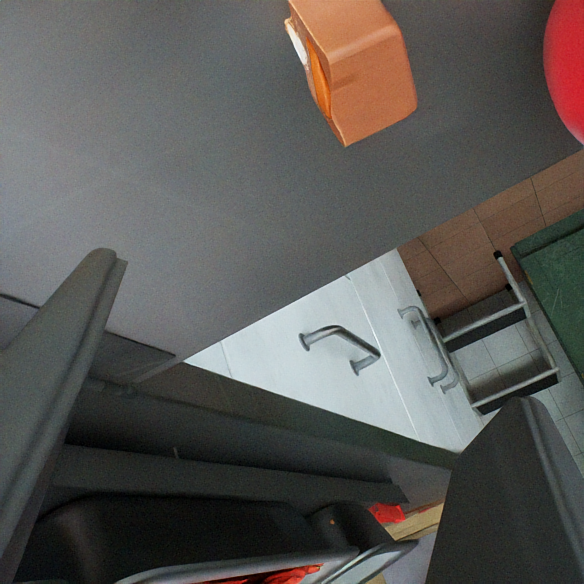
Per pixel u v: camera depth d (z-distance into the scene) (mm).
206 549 409
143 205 202
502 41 190
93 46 148
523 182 2218
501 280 2918
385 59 143
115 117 168
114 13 143
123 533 358
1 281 211
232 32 157
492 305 3030
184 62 160
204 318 278
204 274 248
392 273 1337
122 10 143
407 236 273
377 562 735
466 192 258
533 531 57
